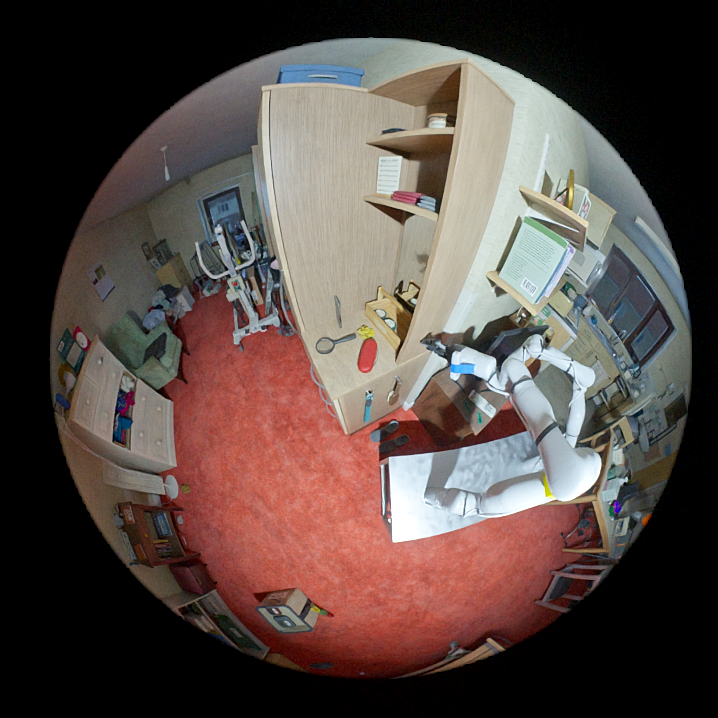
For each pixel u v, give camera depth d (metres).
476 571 0.574
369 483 1.101
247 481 0.989
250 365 1.600
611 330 1.001
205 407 1.277
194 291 2.391
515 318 1.123
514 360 0.385
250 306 1.660
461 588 0.484
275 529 0.805
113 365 0.421
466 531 0.838
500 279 0.461
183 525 0.525
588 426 1.222
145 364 0.818
